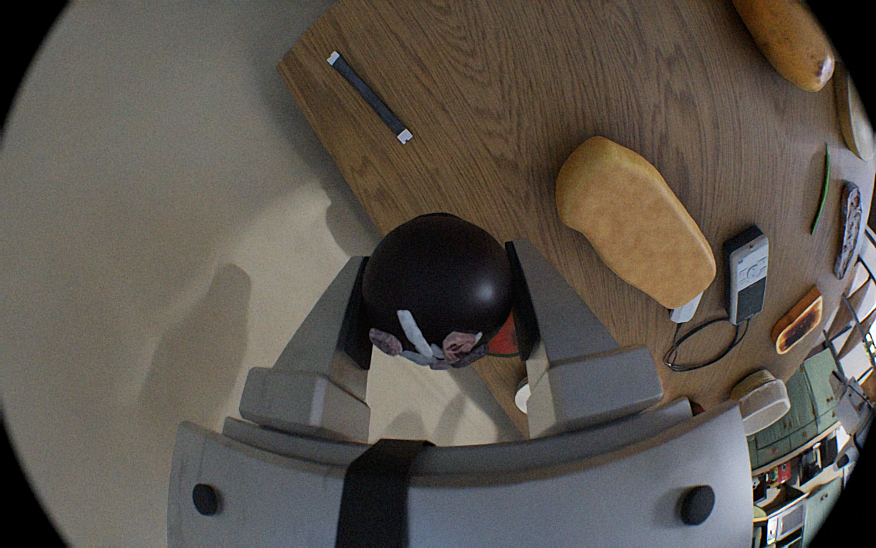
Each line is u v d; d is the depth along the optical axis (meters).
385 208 0.270
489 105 0.176
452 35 0.144
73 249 0.056
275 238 0.224
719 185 0.136
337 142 0.231
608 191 0.137
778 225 0.112
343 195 0.311
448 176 0.227
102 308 0.078
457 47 0.150
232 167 0.187
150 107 0.104
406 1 0.130
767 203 0.111
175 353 0.126
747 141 0.097
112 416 0.064
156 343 0.114
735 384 0.269
